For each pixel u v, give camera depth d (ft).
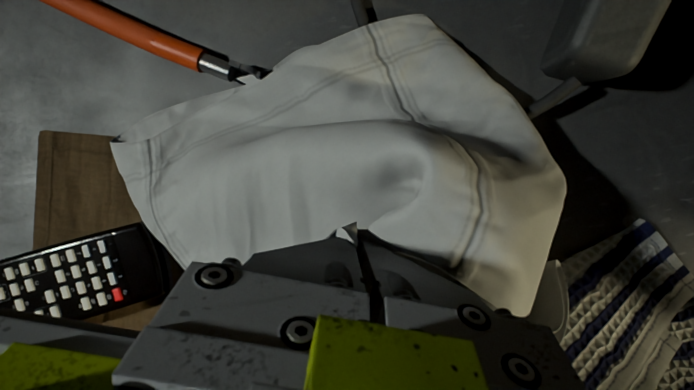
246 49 0.725
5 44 0.777
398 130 0.473
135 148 0.721
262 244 0.608
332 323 0.206
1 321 0.240
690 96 0.648
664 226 0.662
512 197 0.457
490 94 0.623
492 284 0.438
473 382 0.191
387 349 0.198
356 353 0.192
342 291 0.285
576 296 0.618
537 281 0.466
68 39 0.763
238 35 0.726
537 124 0.676
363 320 0.224
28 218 0.790
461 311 0.293
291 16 0.713
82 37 0.759
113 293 0.707
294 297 0.268
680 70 0.648
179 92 0.743
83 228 0.774
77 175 0.770
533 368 0.256
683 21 0.644
